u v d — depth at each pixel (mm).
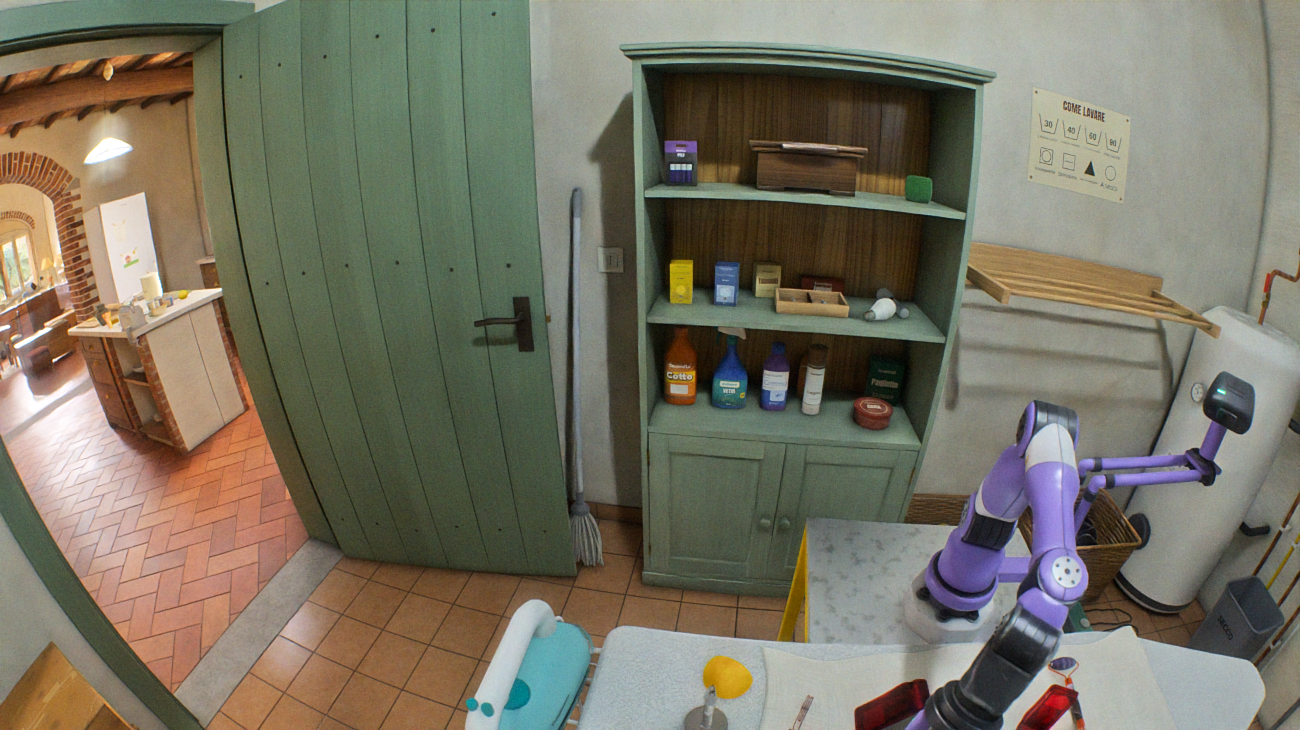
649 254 1347
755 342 1663
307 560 1812
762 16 1223
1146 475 503
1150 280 1222
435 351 1432
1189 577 1100
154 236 4114
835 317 1343
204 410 2622
